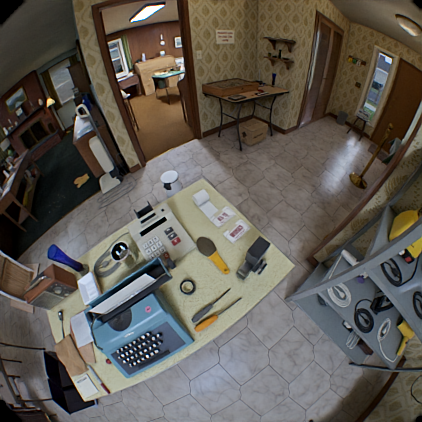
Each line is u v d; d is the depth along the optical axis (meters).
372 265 0.381
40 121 2.558
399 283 0.339
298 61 1.480
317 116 2.781
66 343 0.372
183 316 0.500
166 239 0.623
